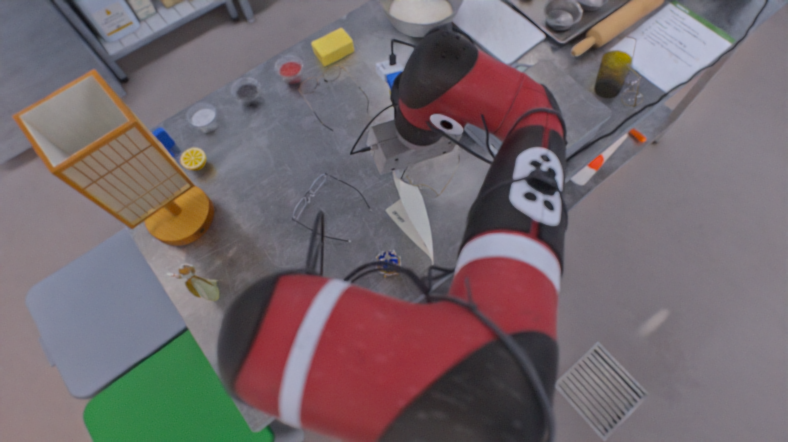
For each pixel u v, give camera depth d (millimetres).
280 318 294
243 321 293
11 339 1890
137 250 1374
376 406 278
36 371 1839
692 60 1280
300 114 1223
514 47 1292
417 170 1151
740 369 1812
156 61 2474
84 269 1352
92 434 1175
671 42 1307
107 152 765
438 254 1061
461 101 564
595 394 1782
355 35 1333
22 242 2062
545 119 523
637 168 2179
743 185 2136
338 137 1193
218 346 307
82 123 838
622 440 1716
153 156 836
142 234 1090
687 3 1368
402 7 1322
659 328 1879
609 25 1264
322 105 1234
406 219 1096
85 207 2128
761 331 1870
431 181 1138
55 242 2060
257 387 295
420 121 631
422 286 376
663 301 1923
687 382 1795
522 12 1362
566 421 1744
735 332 1869
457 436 268
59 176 726
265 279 325
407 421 272
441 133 619
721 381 1795
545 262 369
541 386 286
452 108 577
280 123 1212
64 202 2140
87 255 1370
